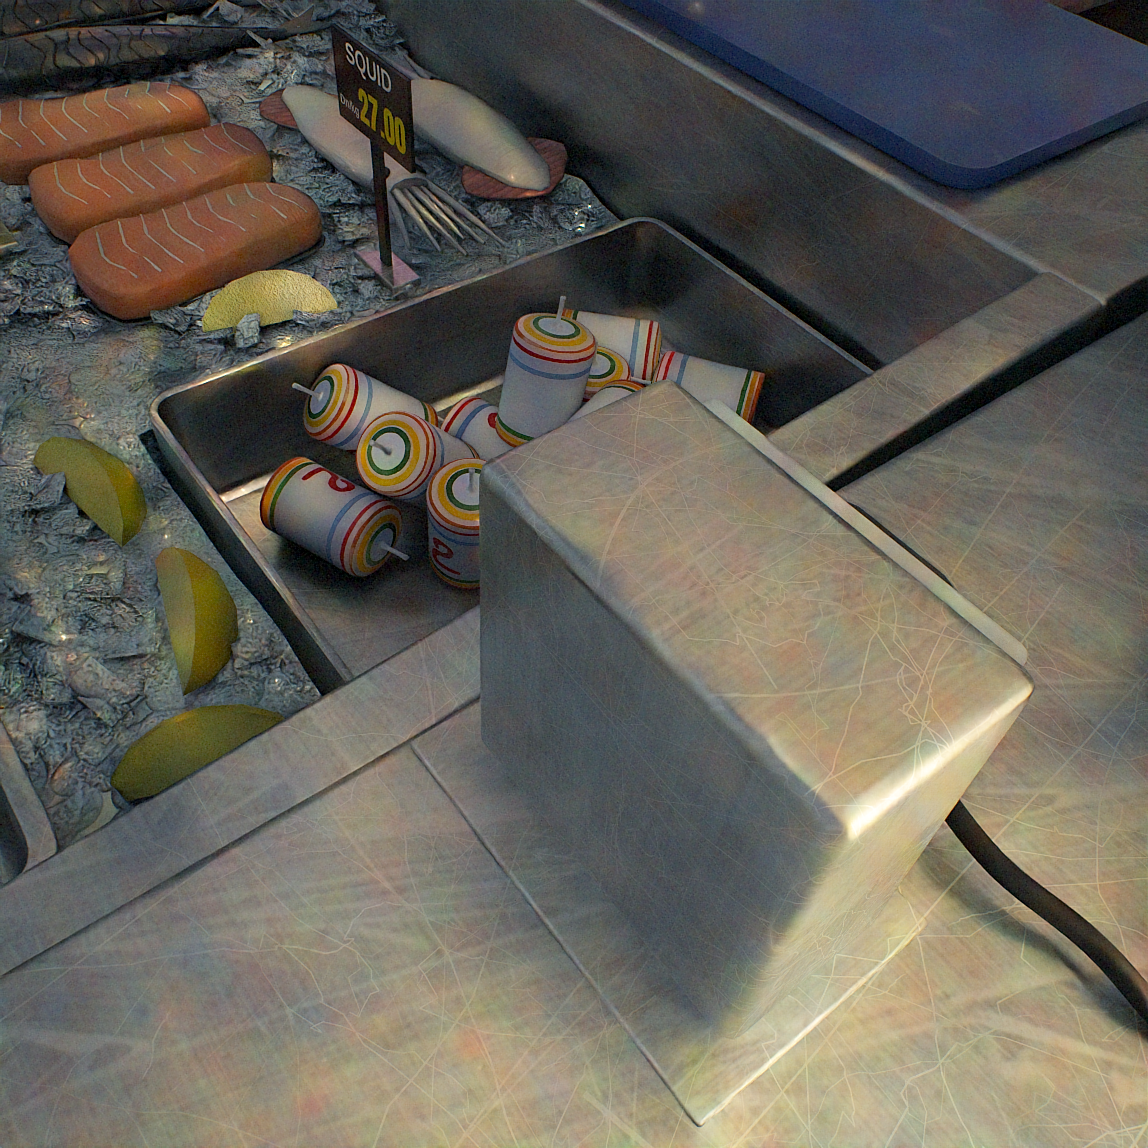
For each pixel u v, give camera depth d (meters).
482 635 0.235
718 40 0.544
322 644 0.399
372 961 0.235
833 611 0.179
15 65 0.665
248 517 0.537
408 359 0.566
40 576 0.439
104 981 0.229
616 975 0.233
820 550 0.188
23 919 0.268
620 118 0.609
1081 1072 0.229
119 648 0.408
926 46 0.548
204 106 0.651
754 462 0.202
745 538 0.189
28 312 0.534
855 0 0.583
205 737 0.369
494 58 0.682
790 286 0.558
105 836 0.282
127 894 0.272
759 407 0.606
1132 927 0.251
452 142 0.648
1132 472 0.357
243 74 0.724
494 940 0.240
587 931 0.239
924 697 0.168
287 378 0.523
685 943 0.218
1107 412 0.377
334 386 0.512
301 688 0.411
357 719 0.304
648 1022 0.227
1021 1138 0.219
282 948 0.236
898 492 0.344
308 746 0.299
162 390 0.521
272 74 0.719
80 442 0.453
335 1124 0.213
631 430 0.206
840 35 0.551
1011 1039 0.232
